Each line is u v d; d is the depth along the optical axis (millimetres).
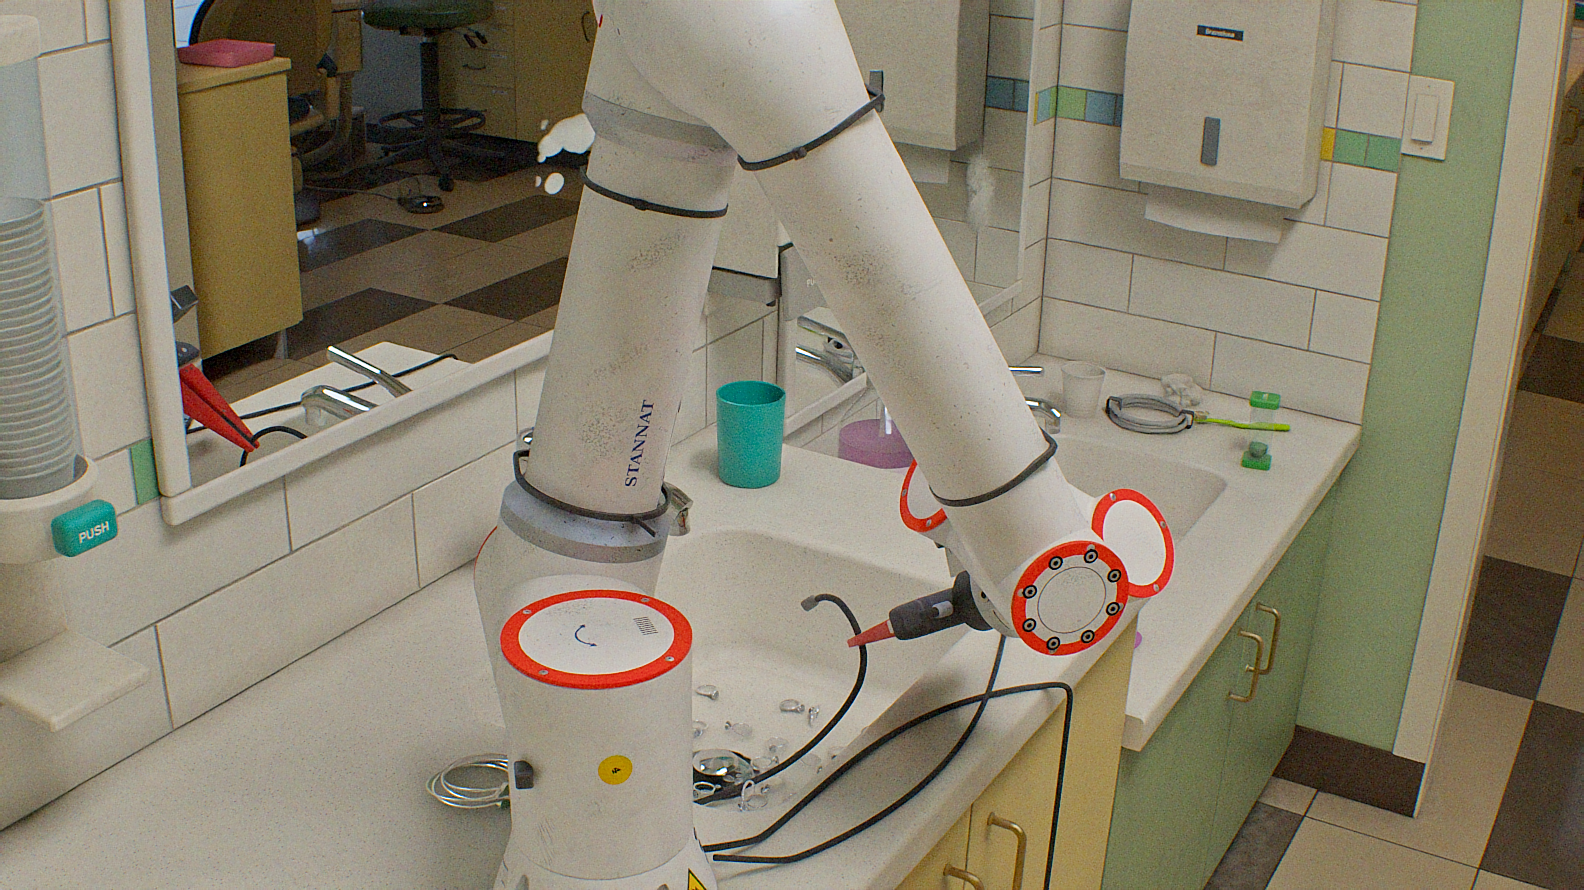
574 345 1046
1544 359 4813
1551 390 4562
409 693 1362
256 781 1236
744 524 1672
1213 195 2442
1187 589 1986
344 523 1417
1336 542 2580
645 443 1068
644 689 960
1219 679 2088
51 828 1165
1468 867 2519
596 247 1023
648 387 1051
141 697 1254
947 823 1259
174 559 1256
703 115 896
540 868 1014
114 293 1148
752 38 857
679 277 1029
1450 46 2230
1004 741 1329
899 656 1603
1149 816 1932
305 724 1313
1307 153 2304
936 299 930
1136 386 2622
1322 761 2709
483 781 1248
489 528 1596
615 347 1036
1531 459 4083
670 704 979
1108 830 1777
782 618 1667
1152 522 1176
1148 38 2353
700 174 1005
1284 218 2449
